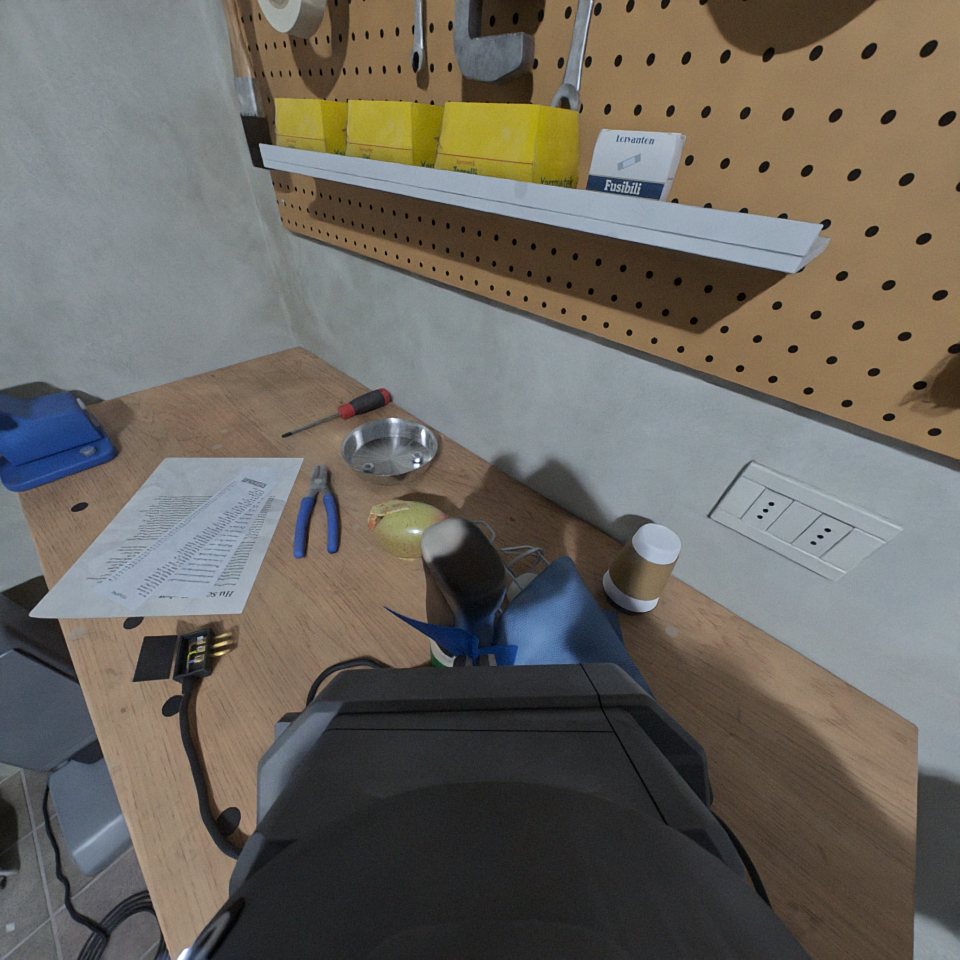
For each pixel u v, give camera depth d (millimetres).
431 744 85
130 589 433
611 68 283
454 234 448
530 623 350
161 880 272
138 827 291
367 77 426
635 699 100
